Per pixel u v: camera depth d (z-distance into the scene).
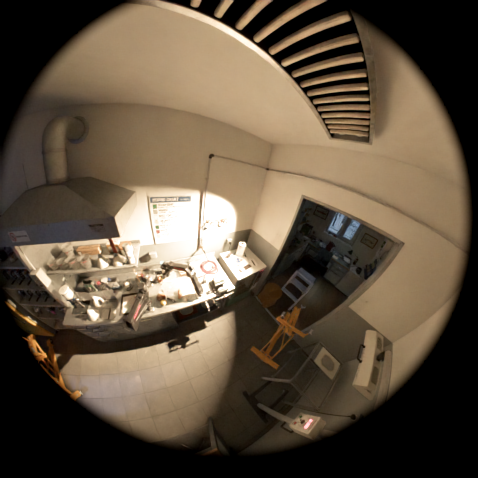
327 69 0.149
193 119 0.810
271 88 0.369
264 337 1.259
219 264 1.581
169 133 0.773
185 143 0.886
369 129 0.264
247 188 1.507
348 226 2.436
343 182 0.759
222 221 1.484
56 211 0.226
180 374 0.641
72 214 0.284
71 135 0.277
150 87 0.367
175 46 0.147
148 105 0.566
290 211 1.296
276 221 1.490
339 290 2.073
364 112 0.225
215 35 0.121
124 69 0.178
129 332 0.706
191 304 0.966
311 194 1.052
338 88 0.175
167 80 0.338
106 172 0.620
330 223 2.916
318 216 3.159
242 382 0.651
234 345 1.128
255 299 1.930
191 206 1.207
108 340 0.573
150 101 0.518
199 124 0.858
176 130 0.790
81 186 0.365
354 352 0.420
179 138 0.838
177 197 1.073
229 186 1.348
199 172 1.087
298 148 1.087
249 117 0.760
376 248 1.687
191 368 0.745
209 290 1.168
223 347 1.084
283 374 0.713
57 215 0.228
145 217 0.978
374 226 0.554
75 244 0.597
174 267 0.950
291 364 0.829
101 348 0.487
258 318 1.569
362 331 0.457
